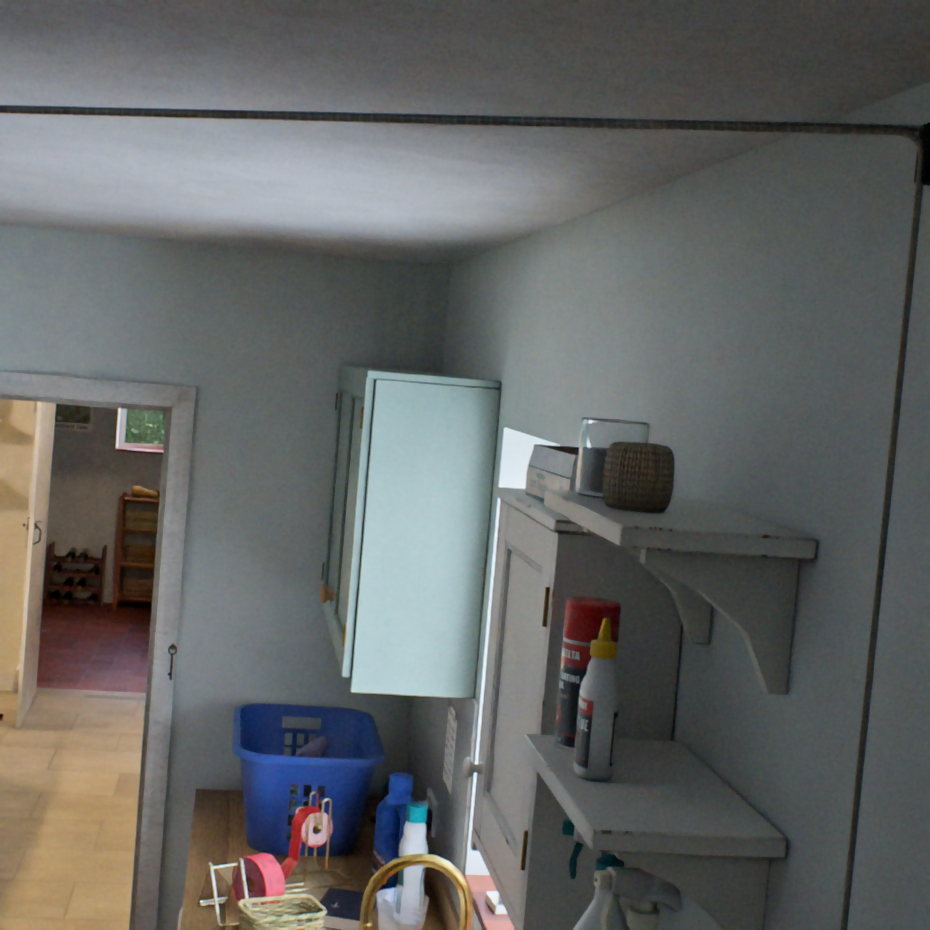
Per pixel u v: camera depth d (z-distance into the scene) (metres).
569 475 2.007
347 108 1.749
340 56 1.445
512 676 2.172
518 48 1.342
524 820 1.968
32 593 8.573
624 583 1.915
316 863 3.780
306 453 4.445
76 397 4.334
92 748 8.157
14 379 4.300
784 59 1.296
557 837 1.927
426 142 1.969
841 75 1.341
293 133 1.989
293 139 2.046
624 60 1.355
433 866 2.908
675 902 1.629
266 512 4.441
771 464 1.658
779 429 1.641
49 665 10.078
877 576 1.250
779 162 1.705
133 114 1.487
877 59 1.266
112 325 4.344
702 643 1.823
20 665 8.365
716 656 1.794
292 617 4.474
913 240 1.232
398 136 1.937
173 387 4.361
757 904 1.573
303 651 4.486
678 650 1.931
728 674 1.746
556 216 2.774
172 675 4.420
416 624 3.438
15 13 1.373
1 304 4.298
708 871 1.563
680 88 1.463
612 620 1.794
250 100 1.750
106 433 12.516
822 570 1.493
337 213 3.081
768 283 1.711
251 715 4.374
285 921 3.412
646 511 1.642
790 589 1.553
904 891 1.266
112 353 4.349
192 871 3.754
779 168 1.704
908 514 1.312
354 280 4.428
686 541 1.487
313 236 3.758
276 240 4.008
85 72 1.654
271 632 4.469
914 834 1.255
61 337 4.327
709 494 1.866
